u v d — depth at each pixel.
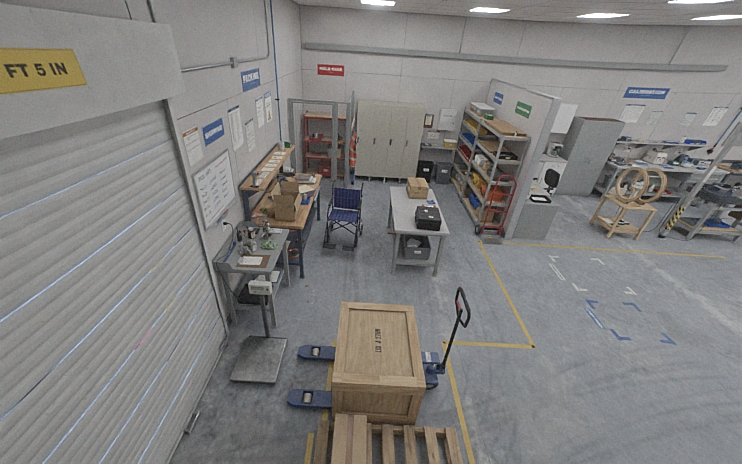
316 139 7.229
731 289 4.954
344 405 2.712
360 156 7.422
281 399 3.014
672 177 7.606
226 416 2.848
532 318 4.136
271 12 4.455
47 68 1.285
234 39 3.415
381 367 2.662
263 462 2.562
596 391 3.295
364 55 6.720
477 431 2.872
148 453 2.282
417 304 4.238
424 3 4.788
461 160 7.903
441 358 3.525
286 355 3.436
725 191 6.074
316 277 4.585
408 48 6.632
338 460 2.273
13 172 1.354
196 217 2.771
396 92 7.099
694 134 7.455
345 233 5.660
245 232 3.818
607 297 4.591
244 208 3.948
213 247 3.248
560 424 2.978
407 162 7.473
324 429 2.690
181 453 2.585
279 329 3.734
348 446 2.354
